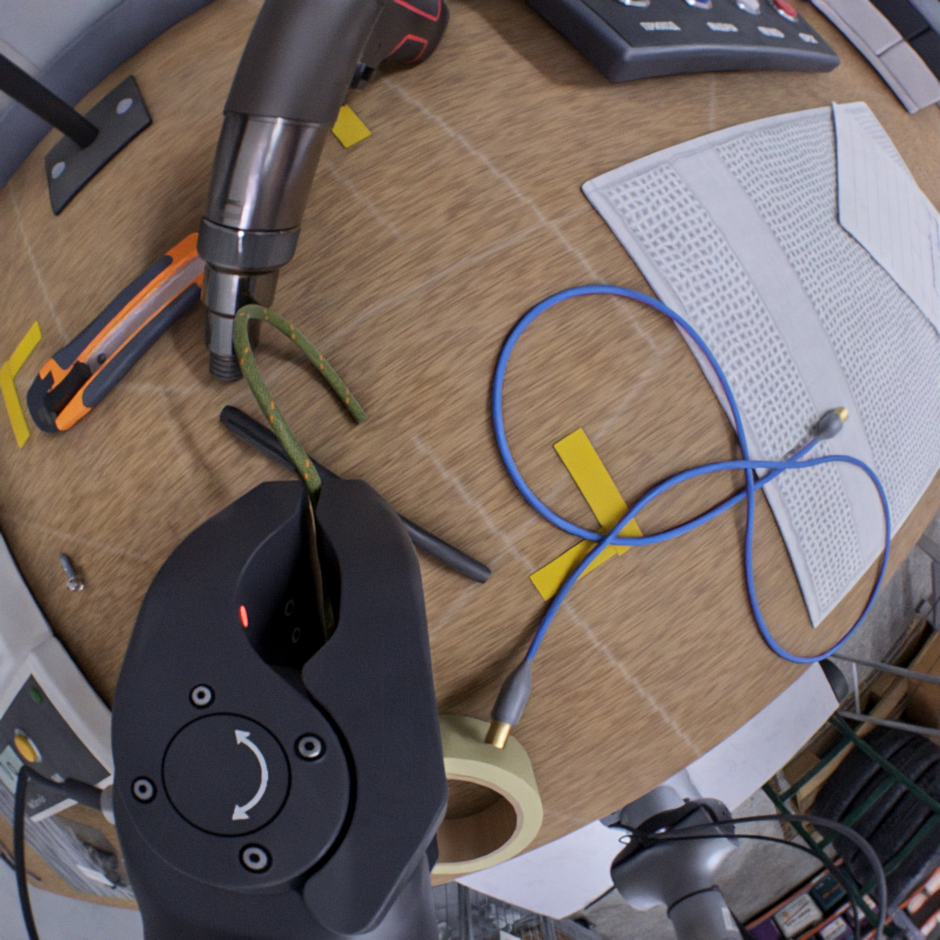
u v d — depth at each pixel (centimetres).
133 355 18.1
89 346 17.7
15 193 17.1
